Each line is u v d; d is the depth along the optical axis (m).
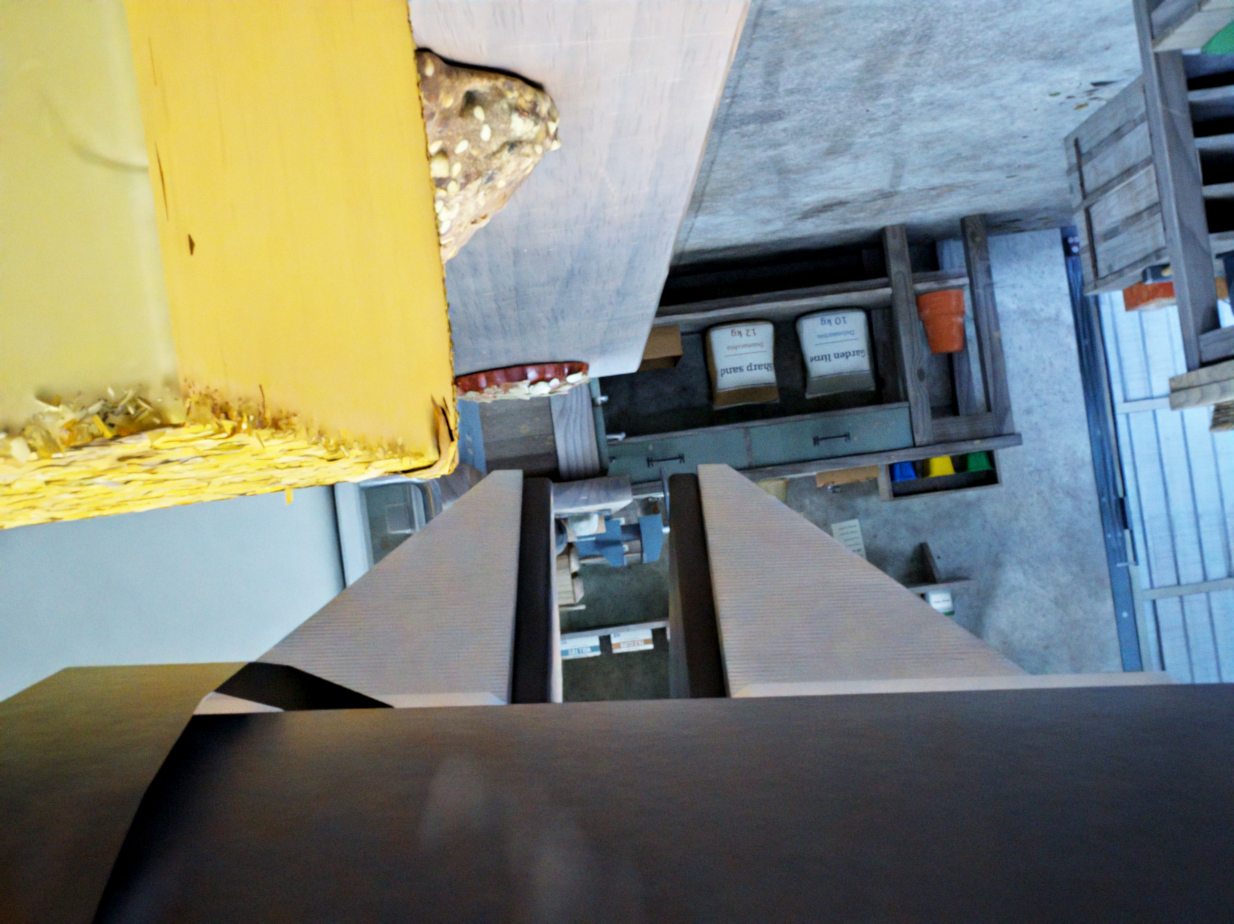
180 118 0.165
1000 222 5.808
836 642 0.089
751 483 0.107
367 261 0.234
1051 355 6.105
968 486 5.758
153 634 0.813
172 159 0.161
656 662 6.036
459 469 1.329
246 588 0.814
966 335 6.014
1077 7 3.214
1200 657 6.133
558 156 0.497
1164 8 2.981
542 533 0.103
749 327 5.726
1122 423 6.166
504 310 0.813
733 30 0.391
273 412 0.181
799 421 5.522
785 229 5.356
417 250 0.266
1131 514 6.031
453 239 0.434
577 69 0.407
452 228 0.414
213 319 0.167
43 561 0.813
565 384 1.107
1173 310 6.182
